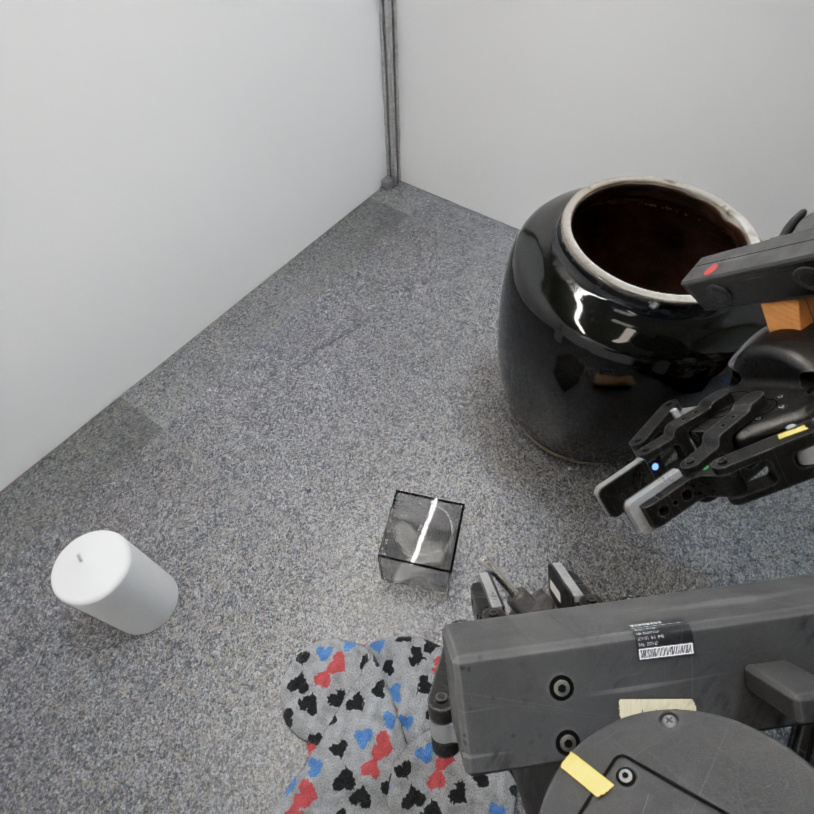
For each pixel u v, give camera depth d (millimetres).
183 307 769
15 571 612
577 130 771
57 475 682
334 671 537
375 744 489
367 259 912
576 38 690
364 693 513
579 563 611
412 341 805
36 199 543
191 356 793
